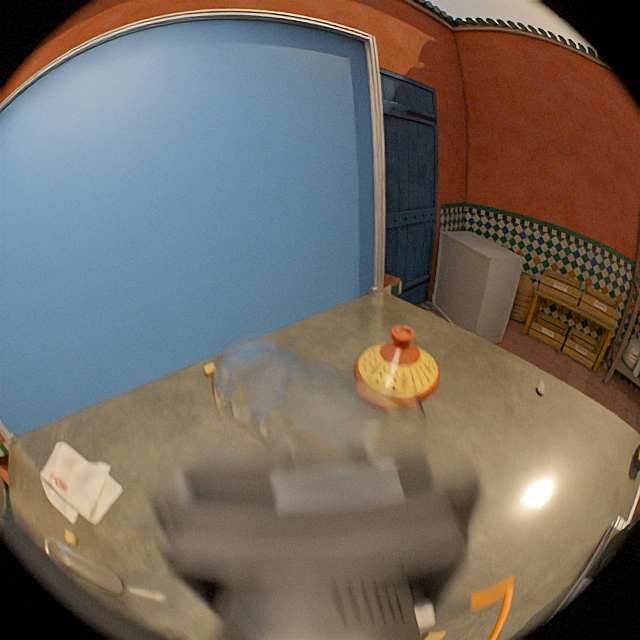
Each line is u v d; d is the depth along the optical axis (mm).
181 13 283
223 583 67
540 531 244
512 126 1662
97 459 448
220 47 429
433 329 834
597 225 1333
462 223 2582
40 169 316
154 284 613
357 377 659
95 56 237
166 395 650
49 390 496
